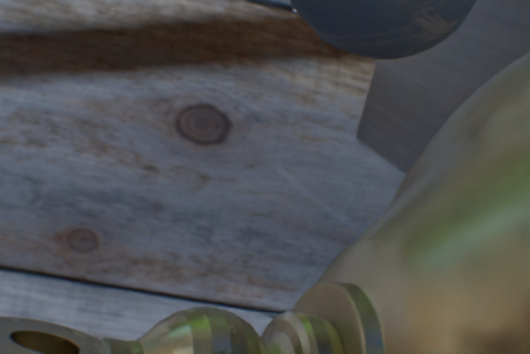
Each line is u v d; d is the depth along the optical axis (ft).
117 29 2.865
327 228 3.132
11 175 2.880
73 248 2.964
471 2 0.375
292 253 3.123
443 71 2.091
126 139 2.935
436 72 2.113
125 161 2.947
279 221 3.092
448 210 0.510
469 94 2.005
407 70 2.224
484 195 0.505
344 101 3.061
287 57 2.994
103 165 2.935
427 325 0.473
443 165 0.558
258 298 3.127
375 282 0.506
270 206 3.076
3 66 2.813
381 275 0.504
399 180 3.154
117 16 2.858
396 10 0.364
